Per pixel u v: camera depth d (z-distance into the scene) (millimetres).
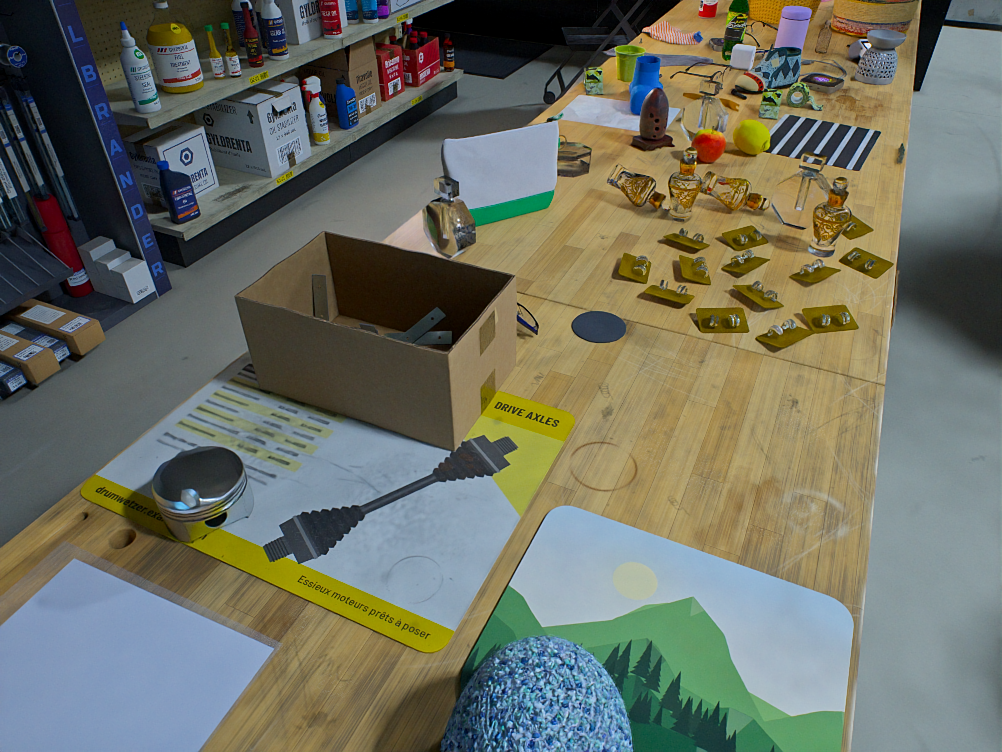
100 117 2301
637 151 1759
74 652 733
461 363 893
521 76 4816
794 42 2356
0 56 2162
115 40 2740
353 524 859
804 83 2002
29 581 798
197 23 3052
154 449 956
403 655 732
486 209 1442
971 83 4727
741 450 961
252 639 745
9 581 799
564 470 932
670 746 659
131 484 907
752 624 755
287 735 669
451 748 576
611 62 2336
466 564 815
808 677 710
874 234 1432
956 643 1614
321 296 1105
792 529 858
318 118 3346
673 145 1779
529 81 4734
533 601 776
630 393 1051
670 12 2868
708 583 794
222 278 2812
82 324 2354
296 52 3104
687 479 920
